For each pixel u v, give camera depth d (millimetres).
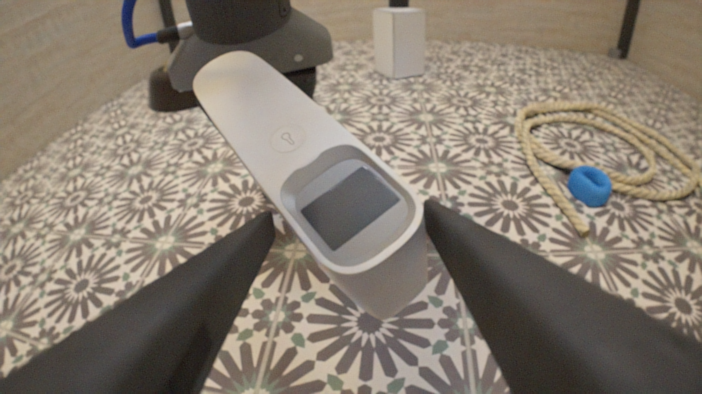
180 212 344
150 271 278
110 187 398
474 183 350
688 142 403
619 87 600
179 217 338
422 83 605
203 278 65
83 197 385
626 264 240
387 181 111
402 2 557
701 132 430
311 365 206
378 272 99
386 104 530
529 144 383
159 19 893
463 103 523
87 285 265
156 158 449
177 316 52
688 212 280
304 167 117
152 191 381
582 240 270
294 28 200
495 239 72
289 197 113
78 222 342
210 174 400
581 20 796
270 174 118
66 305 245
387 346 214
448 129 451
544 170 361
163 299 54
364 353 211
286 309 243
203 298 62
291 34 202
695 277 215
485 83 599
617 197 312
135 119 591
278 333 227
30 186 427
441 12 860
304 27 204
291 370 204
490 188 341
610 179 325
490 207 317
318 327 230
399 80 623
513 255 62
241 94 143
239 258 85
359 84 615
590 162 369
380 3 866
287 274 270
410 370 199
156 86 582
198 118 551
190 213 342
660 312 198
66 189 406
